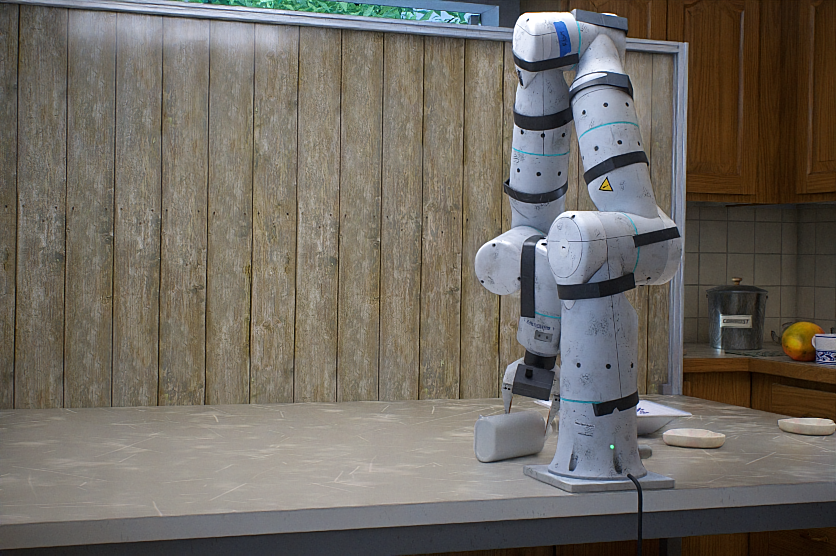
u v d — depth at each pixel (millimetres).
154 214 3037
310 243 3164
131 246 3020
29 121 2939
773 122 4135
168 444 2431
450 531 1914
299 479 2071
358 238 3205
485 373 3325
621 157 2115
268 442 2477
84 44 2977
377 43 3214
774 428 2806
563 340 2081
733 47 4059
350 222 3198
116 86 3003
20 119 2932
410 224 3251
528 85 2246
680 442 2495
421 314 3264
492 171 3323
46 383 2960
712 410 3131
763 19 4116
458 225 3294
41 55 2946
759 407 3737
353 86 3195
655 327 3490
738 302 4045
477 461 2283
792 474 2195
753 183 4088
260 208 3121
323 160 3172
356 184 3201
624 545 3617
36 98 2943
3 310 2926
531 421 2342
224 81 3087
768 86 4127
